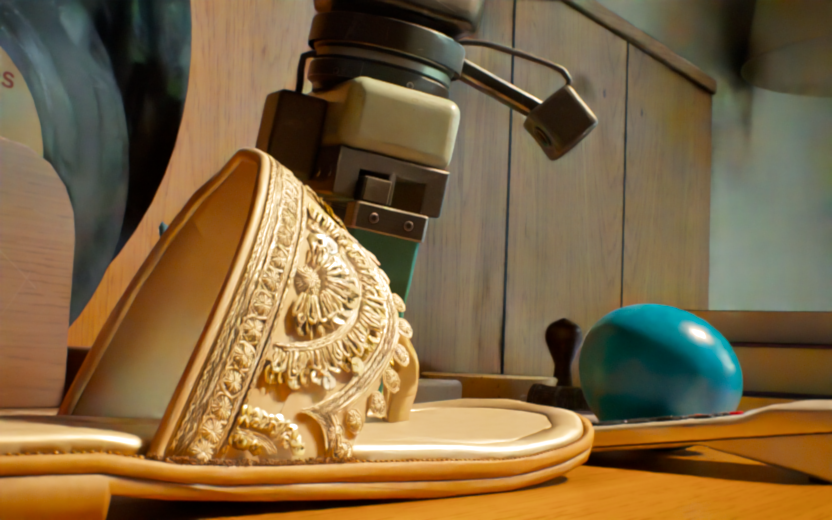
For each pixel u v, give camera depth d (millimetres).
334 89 454
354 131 430
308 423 235
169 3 482
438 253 891
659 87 1277
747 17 1612
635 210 1215
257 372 226
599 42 1147
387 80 450
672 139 1307
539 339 1028
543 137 493
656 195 1264
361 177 432
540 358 1029
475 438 308
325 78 461
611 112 1168
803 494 309
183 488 213
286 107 452
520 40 1009
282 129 452
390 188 429
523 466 288
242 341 225
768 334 592
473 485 272
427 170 442
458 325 914
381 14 454
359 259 260
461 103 924
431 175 443
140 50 468
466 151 929
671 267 1298
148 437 214
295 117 454
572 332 890
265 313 230
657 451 449
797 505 282
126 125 461
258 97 720
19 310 364
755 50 1448
